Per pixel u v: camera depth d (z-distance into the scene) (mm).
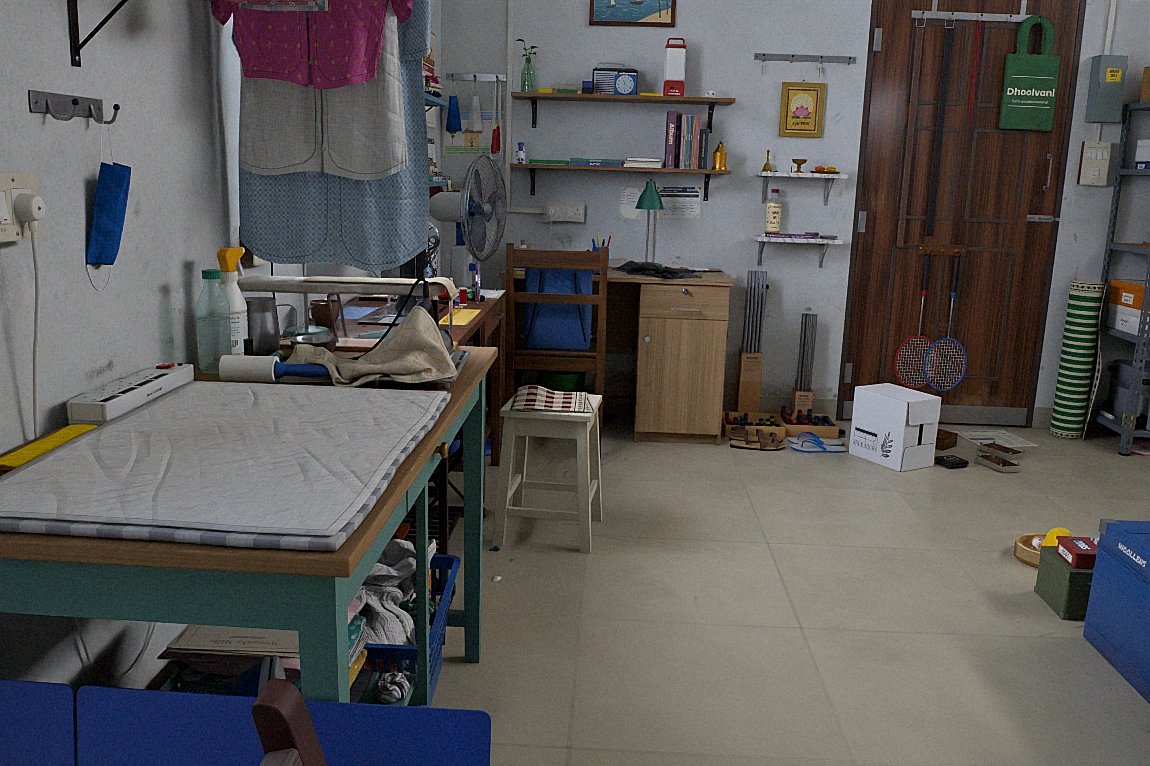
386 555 2135
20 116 1330
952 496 3628
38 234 1331
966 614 2626
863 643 2447
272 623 1044
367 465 1238
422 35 1969
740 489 3641
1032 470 3990
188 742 1059
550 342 3954
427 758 1049
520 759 1919
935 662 2356
